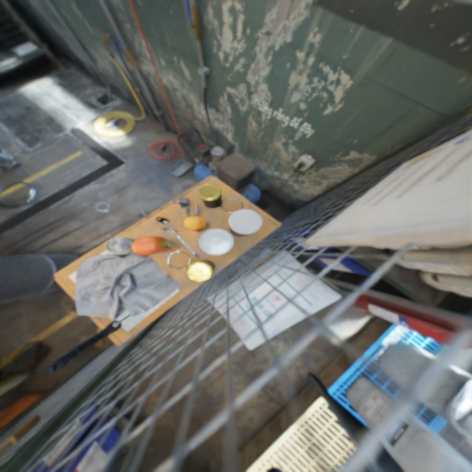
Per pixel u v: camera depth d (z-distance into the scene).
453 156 0.161
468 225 0.077
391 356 0.931
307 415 0.920
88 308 0.386
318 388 0.972
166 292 0.389
